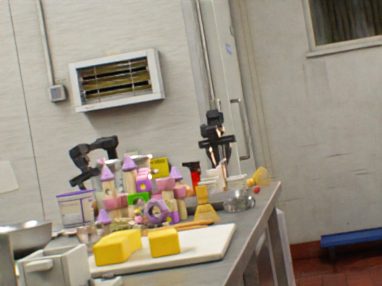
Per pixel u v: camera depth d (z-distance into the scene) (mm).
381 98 7022
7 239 1683
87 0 4760
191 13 4685
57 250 1696
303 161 7121
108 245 1895
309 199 7126
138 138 4749
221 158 4985
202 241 2040
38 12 4773
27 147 4833
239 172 5044
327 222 7113
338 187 7091
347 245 7084
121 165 3519
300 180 7130
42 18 4778
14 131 4839
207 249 1895
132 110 4748
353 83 7047
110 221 2680
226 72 5151
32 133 4826
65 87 4793
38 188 4833
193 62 4692
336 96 7069
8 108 4839
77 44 4776
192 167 3712
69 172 4806
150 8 4716
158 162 4698
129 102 4610
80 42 4773
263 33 7129
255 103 7157
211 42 5040
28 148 4832
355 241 6603
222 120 3768
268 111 7145
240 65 7162
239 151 5164
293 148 7128
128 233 2033
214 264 1796
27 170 4837
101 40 4757
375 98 7028
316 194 7117
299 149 7122
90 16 4761
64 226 3194
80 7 4766
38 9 4771
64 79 4789
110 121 4766
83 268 1658
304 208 7133
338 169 7086
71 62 4783
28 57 4814
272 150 7151
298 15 7086
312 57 7083
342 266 6502
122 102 4615
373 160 7047
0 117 4847
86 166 3746
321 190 7110
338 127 7075
